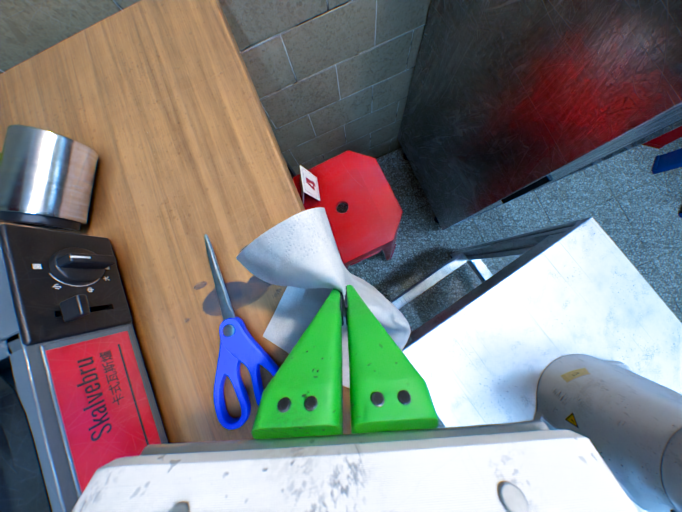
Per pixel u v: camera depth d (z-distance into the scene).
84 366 0.169
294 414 0.067
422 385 0.074
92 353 0.176
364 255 0.528
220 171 0.239
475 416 0.353
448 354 0.365
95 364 0.175
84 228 0.245
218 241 0.232
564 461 0.052
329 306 0.114
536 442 0.055
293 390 0.073
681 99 0.201
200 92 0.250
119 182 0.247
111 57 0.265
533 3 0.279
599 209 0.906
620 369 0.316
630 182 0.907
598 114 0.265
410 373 0.077
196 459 0.056
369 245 0.501
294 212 0.228
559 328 0.356
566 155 0.319
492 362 0.359
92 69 0.265
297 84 0.498
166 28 0.263
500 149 0.429
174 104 0.251
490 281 0.403
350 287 0.130
